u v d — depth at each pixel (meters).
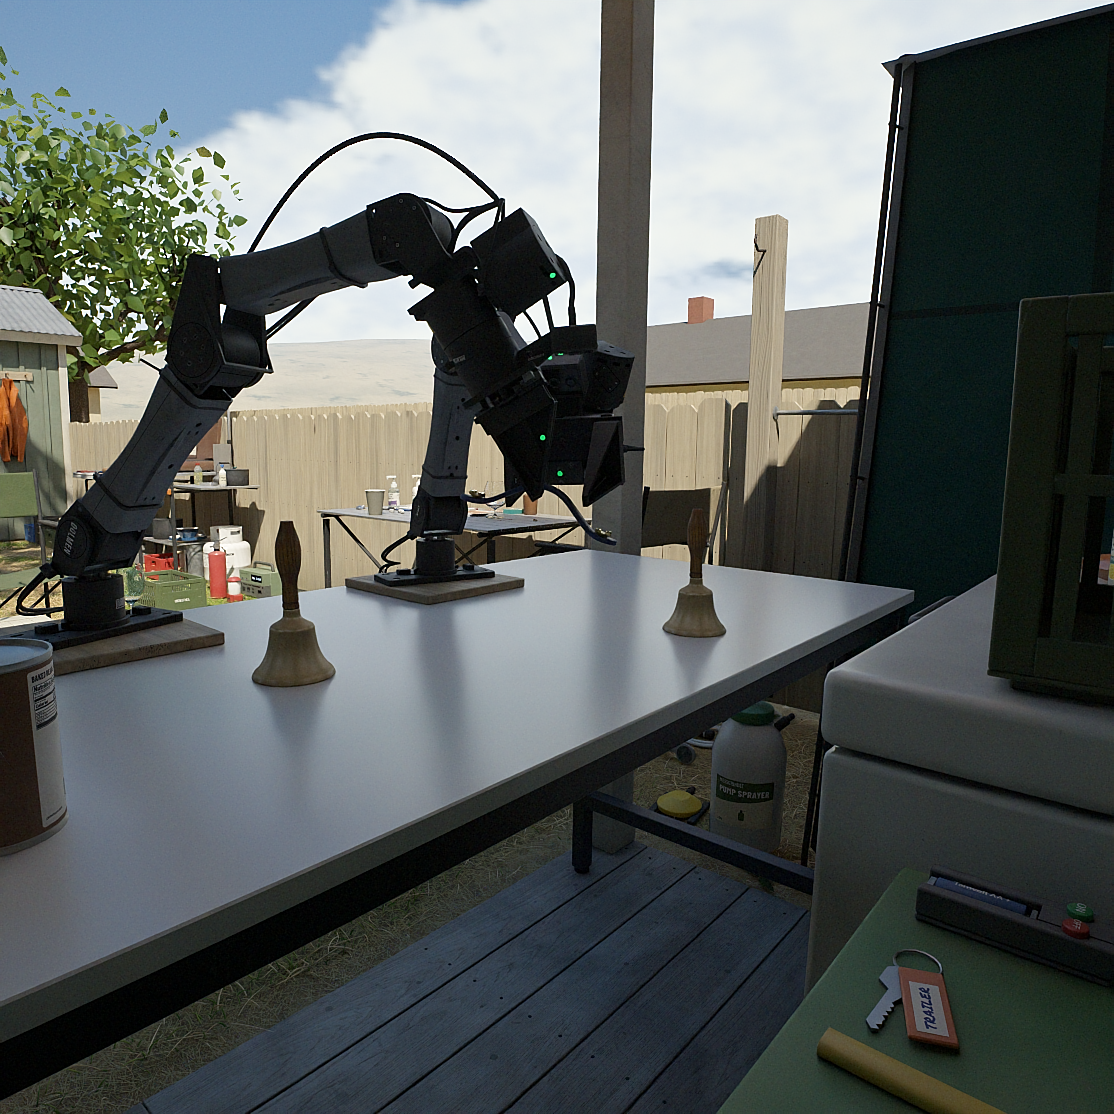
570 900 1.726
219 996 1.380
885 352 1.662
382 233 0.685
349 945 1.554
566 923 1.633
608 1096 1.184
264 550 5.454
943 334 1.584
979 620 0.759
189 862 0.429
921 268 1.603
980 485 1.556
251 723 0.647
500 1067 1.239
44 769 0.446
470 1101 1.170
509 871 1.852
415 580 1.218
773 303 2.695
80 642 0.827
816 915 0.607
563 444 0.824
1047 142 1.437
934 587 1.625
